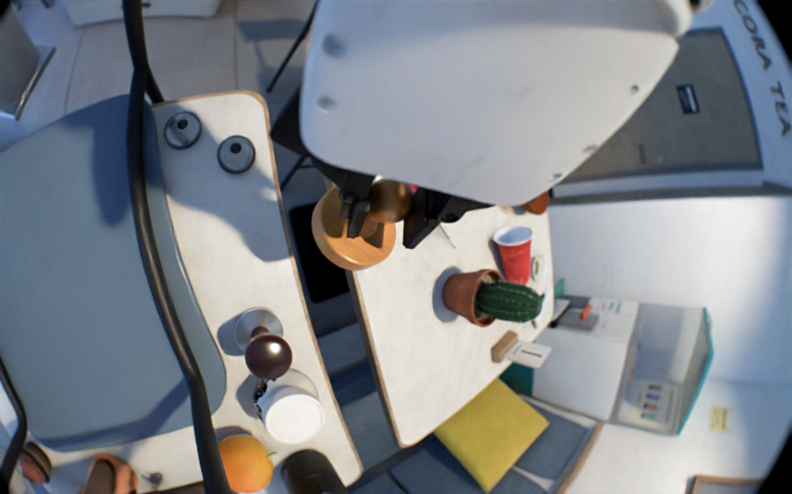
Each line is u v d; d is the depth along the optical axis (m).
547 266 0.660
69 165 0.137
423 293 0.407
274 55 0.925
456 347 0.454
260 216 0.278
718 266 0.450
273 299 0.287
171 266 0.215
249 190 0.270
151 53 0.622
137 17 0.099
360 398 0.664
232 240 0.262
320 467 0.266
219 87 0.817
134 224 0.182
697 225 0.523
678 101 0.907
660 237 0.679
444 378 0.440
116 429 0.155
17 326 0.083
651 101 1.107
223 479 0.111
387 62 0.052
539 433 0.668
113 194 0.176
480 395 0.774
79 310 0.150
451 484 0.593
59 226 0.135
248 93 0.261
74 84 0.424
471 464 0.583
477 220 0.477
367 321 0.355
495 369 0.532
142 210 0.183
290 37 0.954
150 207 0.201
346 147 0.083
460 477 0.612
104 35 0.449
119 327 0.179
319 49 0.051
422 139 0.074
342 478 0.330
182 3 0.578
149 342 0.198
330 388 0.325
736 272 0.369
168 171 0.218
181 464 0.203
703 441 0.256
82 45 0.386
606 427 0.619
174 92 0.717
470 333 0.474
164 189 0.212
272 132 0.096
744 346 0.296
